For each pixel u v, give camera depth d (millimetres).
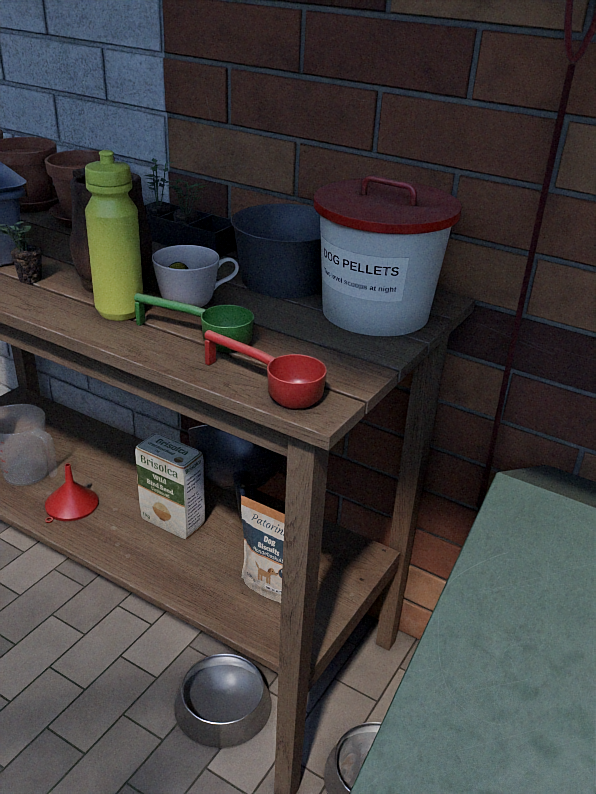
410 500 1483
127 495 1666
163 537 1558
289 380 1013
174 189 1540
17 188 1251
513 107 1134
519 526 907
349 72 1238
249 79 1340
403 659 1696
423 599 1674
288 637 1180
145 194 1587
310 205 1389
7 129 1729
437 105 1186
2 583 1833
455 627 864
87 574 1870
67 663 1646
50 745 1483
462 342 1345
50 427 1871
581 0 1023
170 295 1177
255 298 1251
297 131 1335
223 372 1043
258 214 1329
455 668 841
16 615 1752
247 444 1490
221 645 1706
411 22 1154
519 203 1185
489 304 1292
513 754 785
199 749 1490
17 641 1690
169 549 1530
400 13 1161
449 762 795
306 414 963
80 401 2029
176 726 1530
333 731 1537
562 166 1128
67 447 1804
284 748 1330
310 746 1507
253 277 1256
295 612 1143
